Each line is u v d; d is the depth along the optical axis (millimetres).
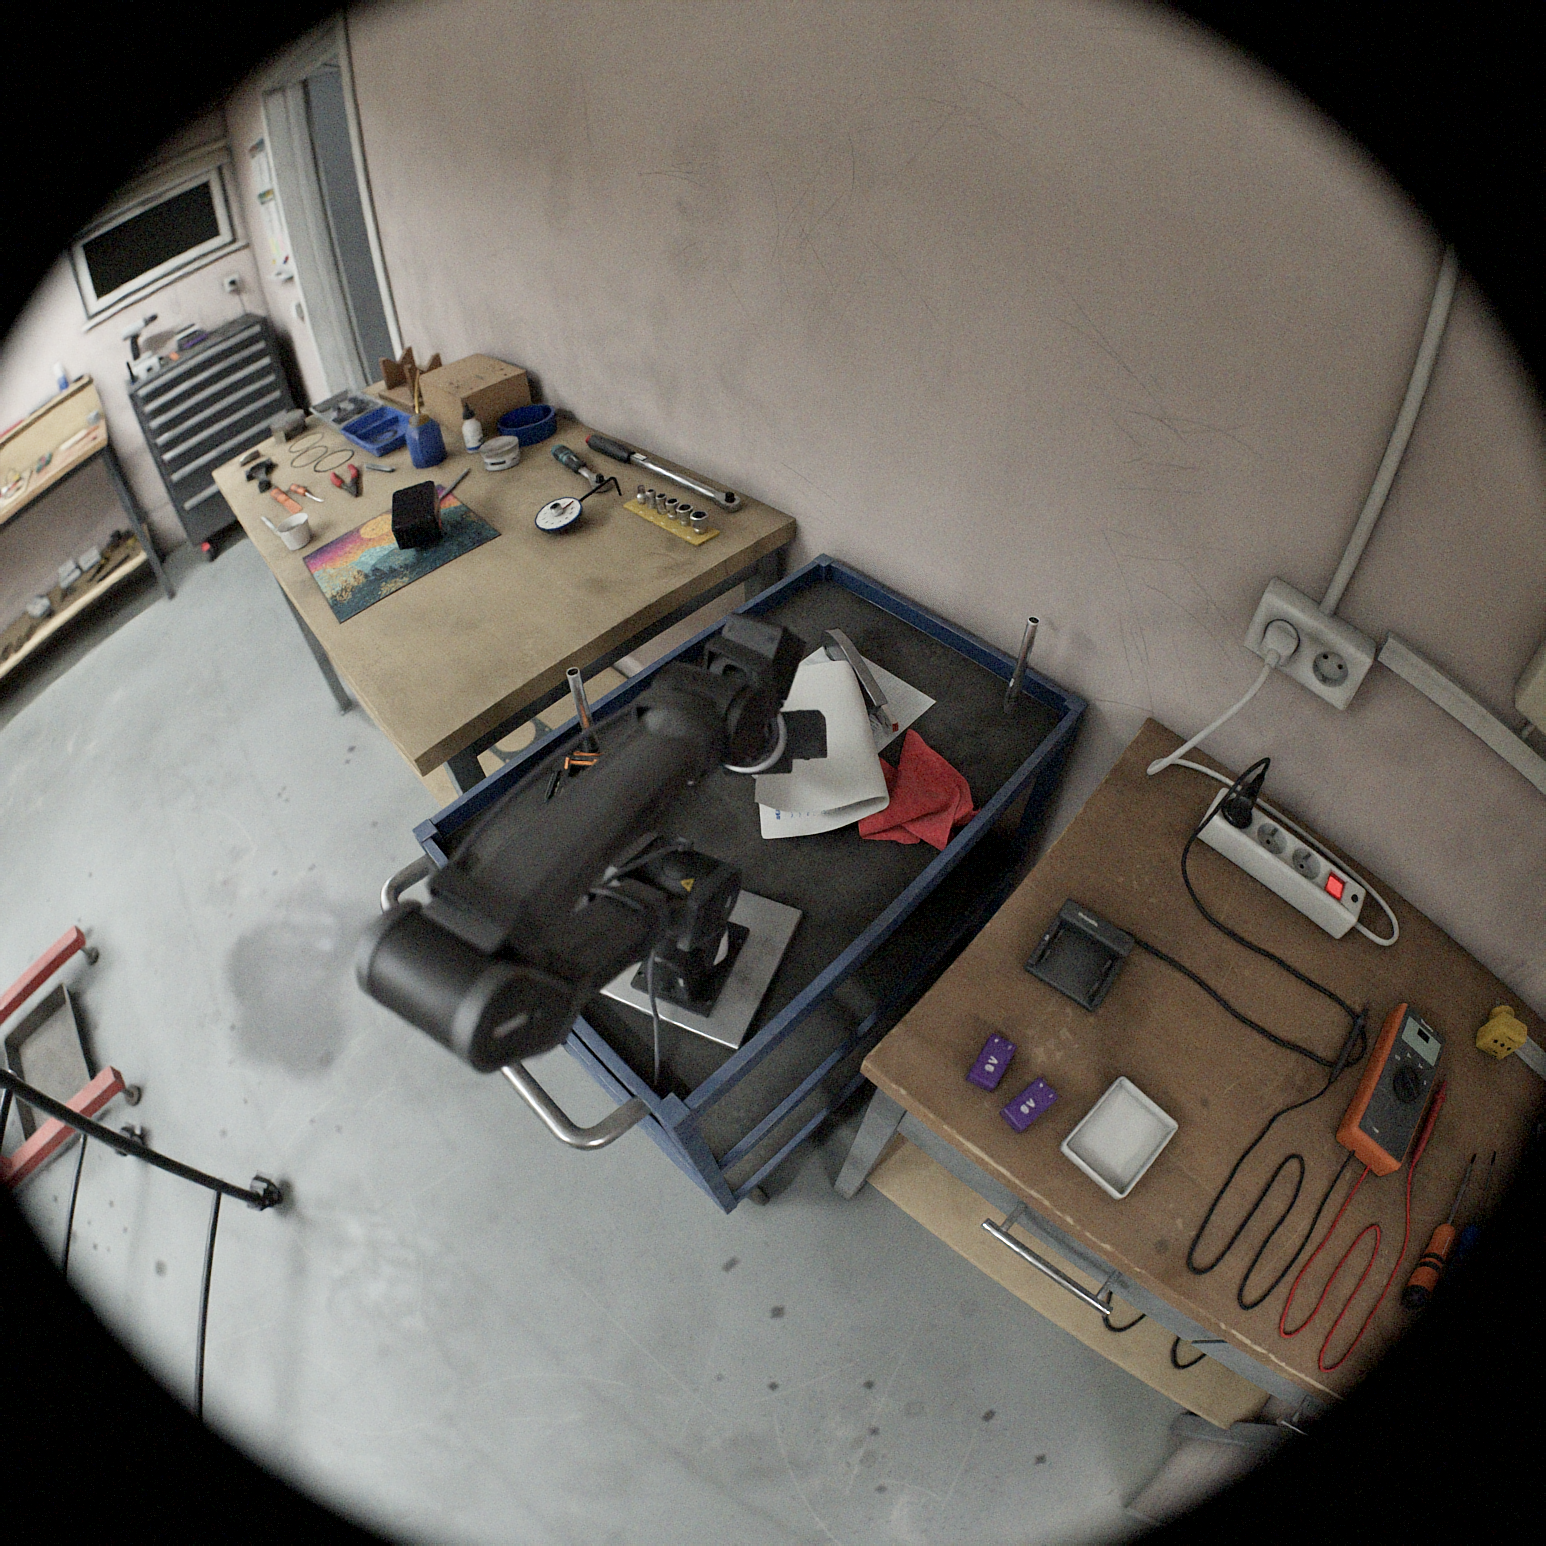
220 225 2225
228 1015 1508
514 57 819
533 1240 1234
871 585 1046
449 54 890
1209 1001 615
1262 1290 426
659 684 543
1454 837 572
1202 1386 791
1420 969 597
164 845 1841
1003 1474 879
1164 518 689
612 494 1190
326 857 1820
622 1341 1105
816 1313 1143
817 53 570
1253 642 644
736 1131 916
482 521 1159
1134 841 736
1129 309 573
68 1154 1177
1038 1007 629
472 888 370
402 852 1830
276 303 2540
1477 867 556
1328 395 474
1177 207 465
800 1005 666
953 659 985
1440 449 411
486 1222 1251
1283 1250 446
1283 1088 547
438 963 337
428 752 848
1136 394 627
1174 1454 828
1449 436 397
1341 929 624
